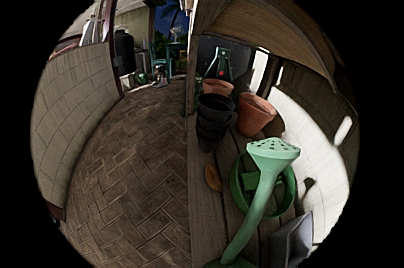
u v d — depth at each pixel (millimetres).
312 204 128
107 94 877
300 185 243
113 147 622
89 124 631
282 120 415
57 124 206
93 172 440
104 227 220
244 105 408
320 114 166
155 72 1262
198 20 124
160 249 236
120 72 1167
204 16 100
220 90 345
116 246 161
